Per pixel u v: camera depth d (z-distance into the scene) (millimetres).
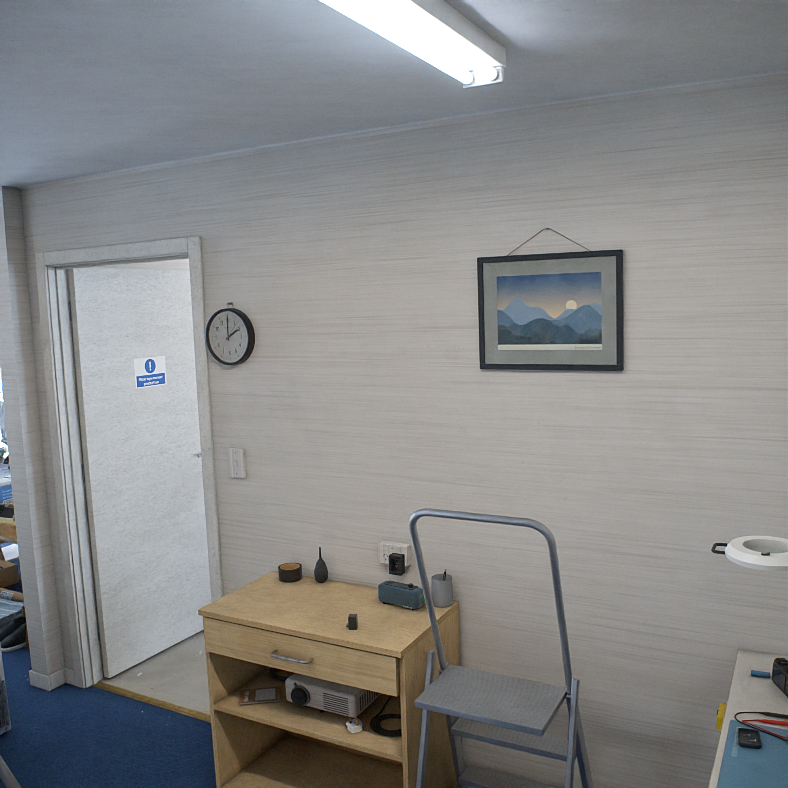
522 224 2438
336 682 2448
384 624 2517
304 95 2178
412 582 2791
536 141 2384
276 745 3056
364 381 2781
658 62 1951
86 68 1836
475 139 2475
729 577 2273
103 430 3752
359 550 2882
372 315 2733
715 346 2214
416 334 2661
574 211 2357
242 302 2995
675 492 2318
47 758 3138
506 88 2174
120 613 3871
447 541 2703
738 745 1777
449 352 2611
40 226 3490
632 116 2241
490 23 1645
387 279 2687
